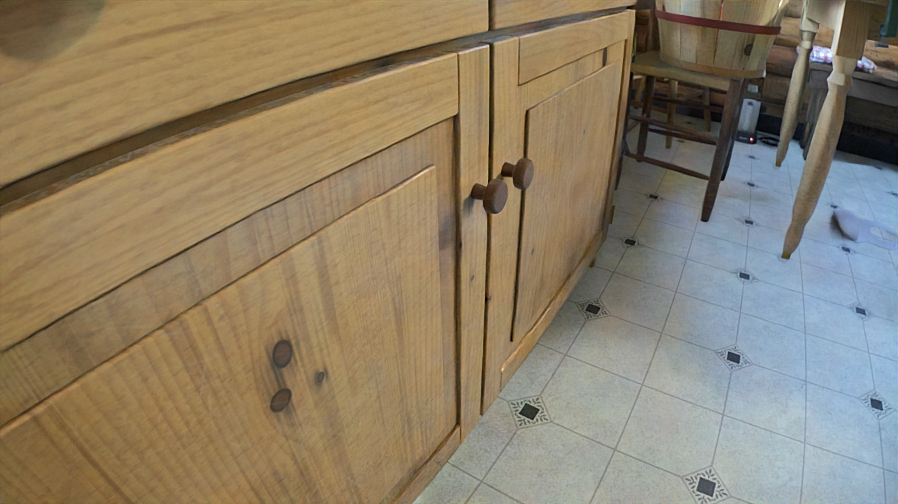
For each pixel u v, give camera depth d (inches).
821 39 67.67
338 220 12.33
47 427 6.62
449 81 14.73
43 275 6.28
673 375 32.31
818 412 26.77
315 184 11.46
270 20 8.83
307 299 11.95
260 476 11.88
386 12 11.53
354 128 11.76
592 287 42.78
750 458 24.87
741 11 41.01
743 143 75.90
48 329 6.65
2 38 4.96
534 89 20.99
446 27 13.83
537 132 22.02
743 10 40.88
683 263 45.09
